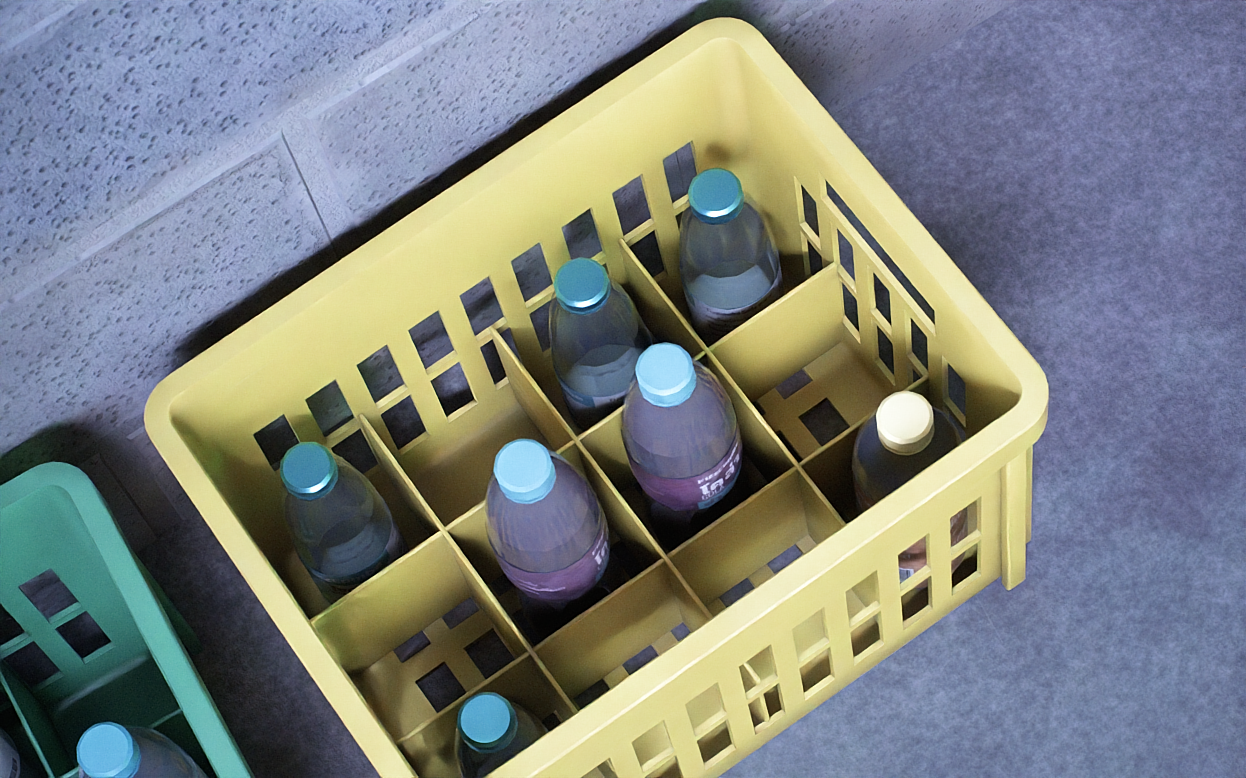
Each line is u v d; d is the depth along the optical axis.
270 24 1.554
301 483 1.729
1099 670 1.858
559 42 1.737
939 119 2.010
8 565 1.717
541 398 1.828
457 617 1.899
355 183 1.729
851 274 1.971
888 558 1.709
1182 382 1.927
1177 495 1.898
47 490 1.672
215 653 1.901
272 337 1.698
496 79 1.729
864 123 2.013
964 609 1.879
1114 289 1.955
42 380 1.698
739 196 1.781
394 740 1.861
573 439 1.816
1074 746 1.841
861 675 1.867
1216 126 1.995
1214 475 1.902
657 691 1.603
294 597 1.900
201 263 1.700
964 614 1.878
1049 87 2.014
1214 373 1.928
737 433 1.771
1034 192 1.985
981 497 1.727
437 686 1.883
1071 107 2.007
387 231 1.714
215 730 1.607
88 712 1.886
